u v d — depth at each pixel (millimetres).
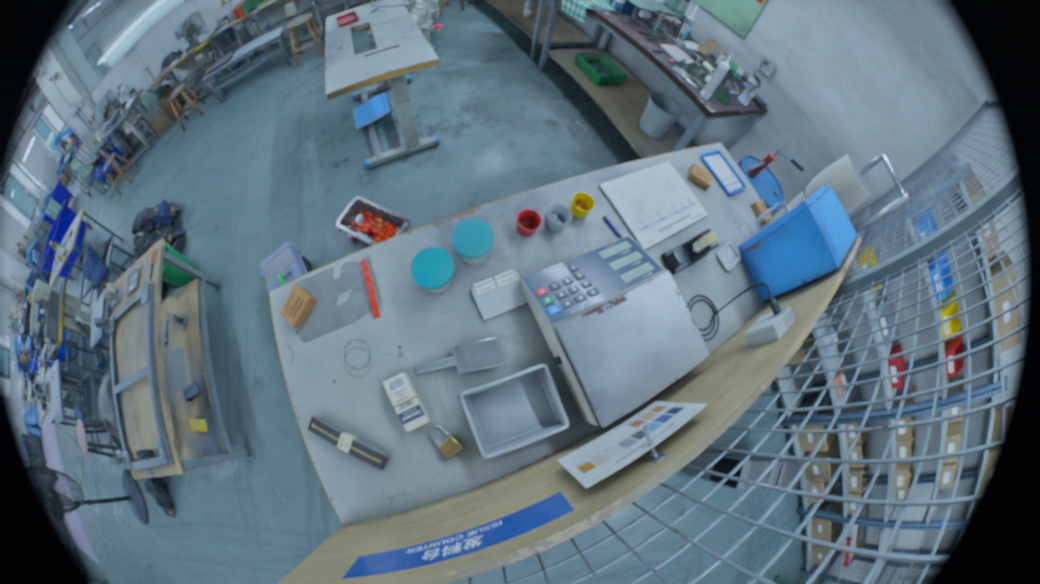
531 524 299
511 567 1098
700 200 816
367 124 1828
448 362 579
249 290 1450
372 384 569
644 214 757
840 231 485
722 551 1111
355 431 530
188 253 1463
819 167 1082
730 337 660
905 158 478
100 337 711
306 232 1613
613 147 2045
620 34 1328
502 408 577
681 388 541
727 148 1656
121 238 1343
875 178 723
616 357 530
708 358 619
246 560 816
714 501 1255
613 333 545
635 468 332
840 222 499
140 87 1290
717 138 1763
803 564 924
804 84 926
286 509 1051
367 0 2139
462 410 571
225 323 1358
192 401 984
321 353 576
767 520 1171
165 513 684
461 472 527
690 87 1150
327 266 643
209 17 1434
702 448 300
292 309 566
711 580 1022
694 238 691
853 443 135
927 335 475
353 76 1087
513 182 1844
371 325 610
